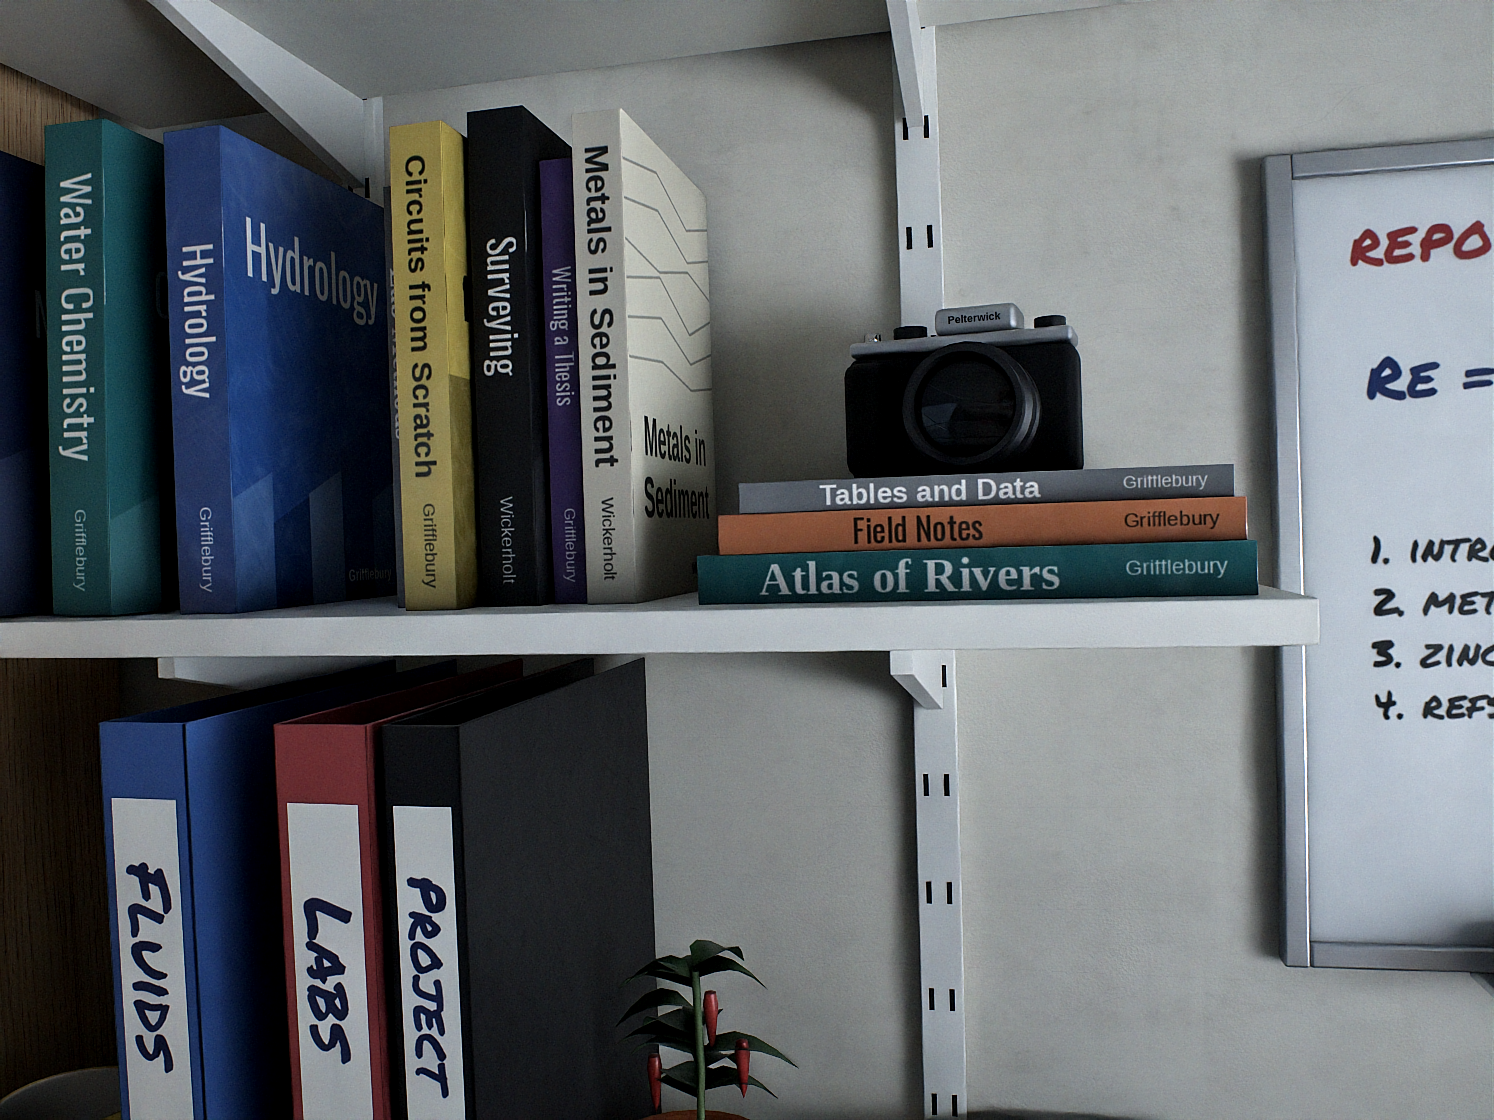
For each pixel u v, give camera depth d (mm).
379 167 765
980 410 548
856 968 716
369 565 711
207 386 584
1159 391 669
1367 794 641
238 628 543
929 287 684
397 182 554
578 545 571
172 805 504
